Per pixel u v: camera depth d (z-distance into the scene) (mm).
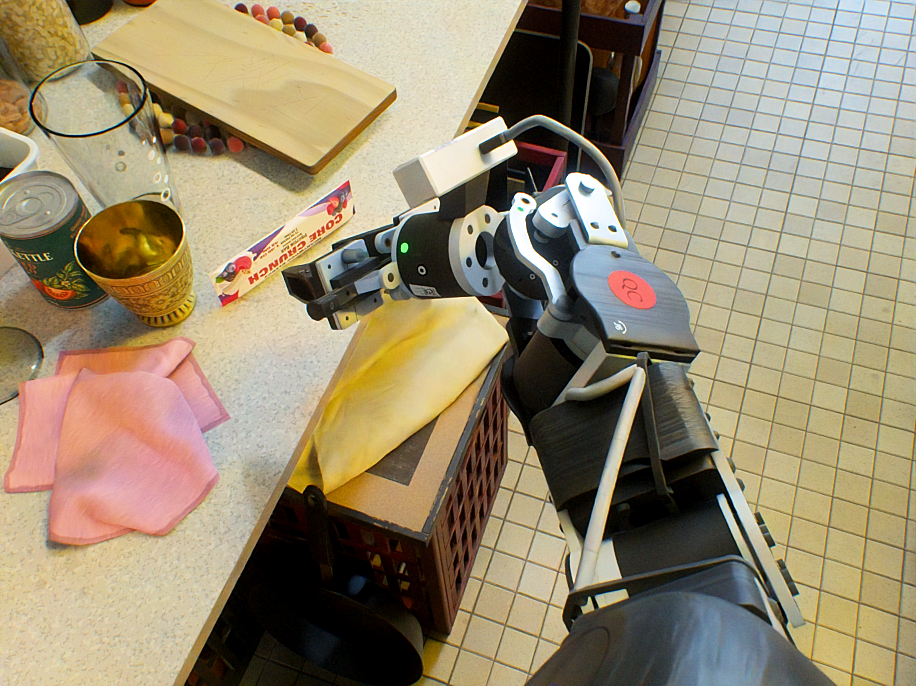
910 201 1804
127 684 616
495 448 1390
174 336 771
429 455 1071
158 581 653
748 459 1513
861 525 1444
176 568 658
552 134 1774
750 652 166
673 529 384
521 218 491
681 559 373
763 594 292
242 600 1277
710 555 369
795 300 1686
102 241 746
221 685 1284
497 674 1341
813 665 178
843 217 1789
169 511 679
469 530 1320
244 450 708
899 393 1570
